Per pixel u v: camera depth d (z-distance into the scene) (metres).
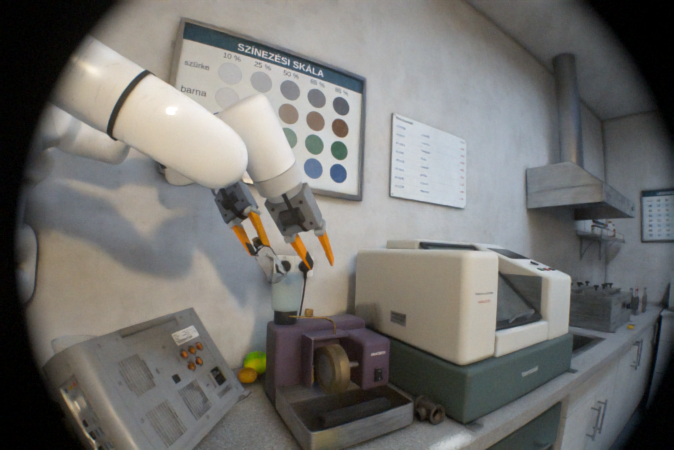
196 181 0.318
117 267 0.756
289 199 0.462
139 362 0.431
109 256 0.745
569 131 1.903
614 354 1.133
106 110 0.255
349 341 0.733
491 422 0.648
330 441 0.525
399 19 1.294
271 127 0.390
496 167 1.680
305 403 0.701
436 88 1.416
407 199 1.311
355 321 0.806
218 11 0.881
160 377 0.452
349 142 1.137
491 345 0.711
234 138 0.324
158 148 0.278
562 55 1.913
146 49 0.776
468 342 0.662
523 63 1.904
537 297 0.918
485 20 1.673
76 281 0.700
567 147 1.915
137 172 0.781
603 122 2.804
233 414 0.650
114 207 0.751
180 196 0.844
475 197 1.570
